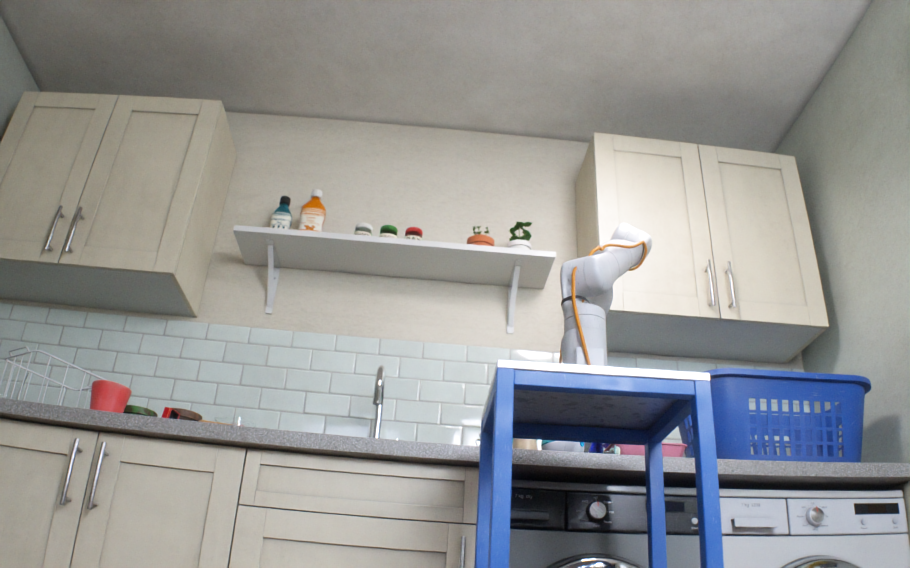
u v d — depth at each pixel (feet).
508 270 8.667
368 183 9.580
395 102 9.679
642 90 9.205
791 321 7.851
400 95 9.556
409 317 8.729
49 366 8.039
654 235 8.266
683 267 8.097
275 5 8.277
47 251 7.554
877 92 7.488
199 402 8.010
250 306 8.634
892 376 6.906
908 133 6.889
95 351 8.175
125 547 5.507
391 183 9.607
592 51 8.680
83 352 8.155
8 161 8.063
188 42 8.824
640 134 9.958
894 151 7.137
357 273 8.927
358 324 8.636
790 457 6.404
